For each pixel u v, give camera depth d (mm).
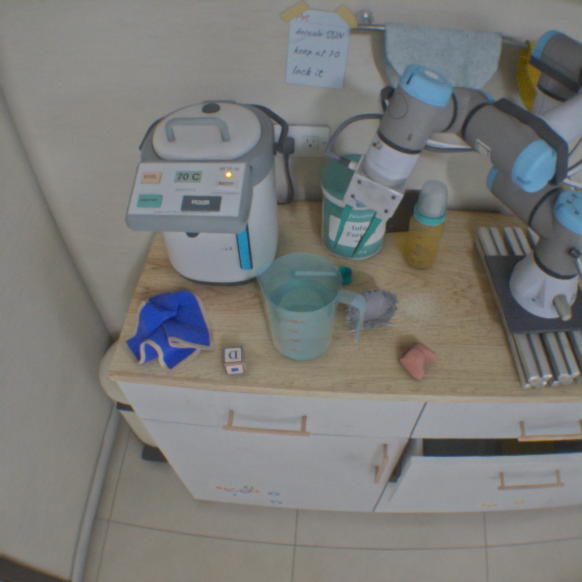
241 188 671
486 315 863
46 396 1165
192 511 1434
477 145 561
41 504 1103
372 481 1120
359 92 870
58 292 1224
